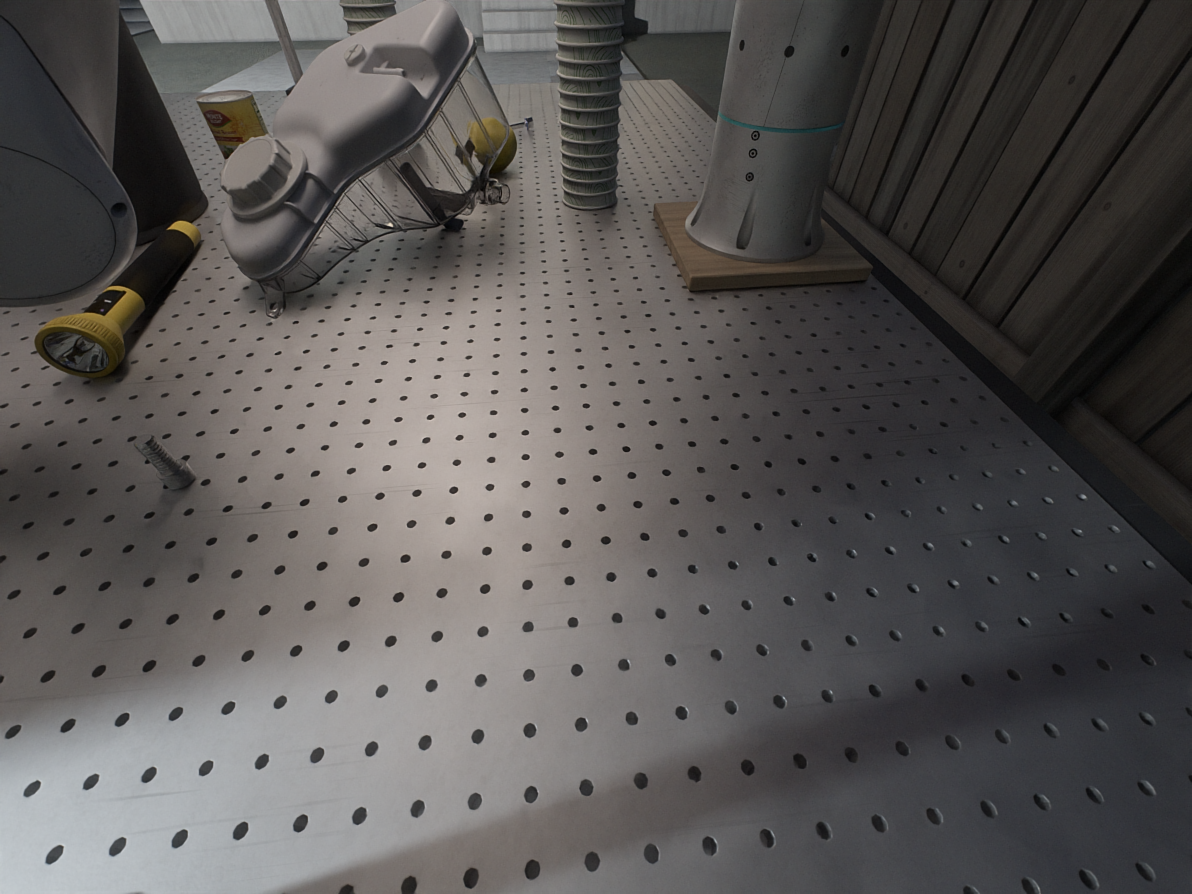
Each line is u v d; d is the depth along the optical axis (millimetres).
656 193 715
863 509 325
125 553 306
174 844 210
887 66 1747
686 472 348
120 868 203
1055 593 284
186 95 1155
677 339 461
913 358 439
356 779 224
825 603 280
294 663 259
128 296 461
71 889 199
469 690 249
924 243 1632
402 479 345
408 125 485
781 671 255
